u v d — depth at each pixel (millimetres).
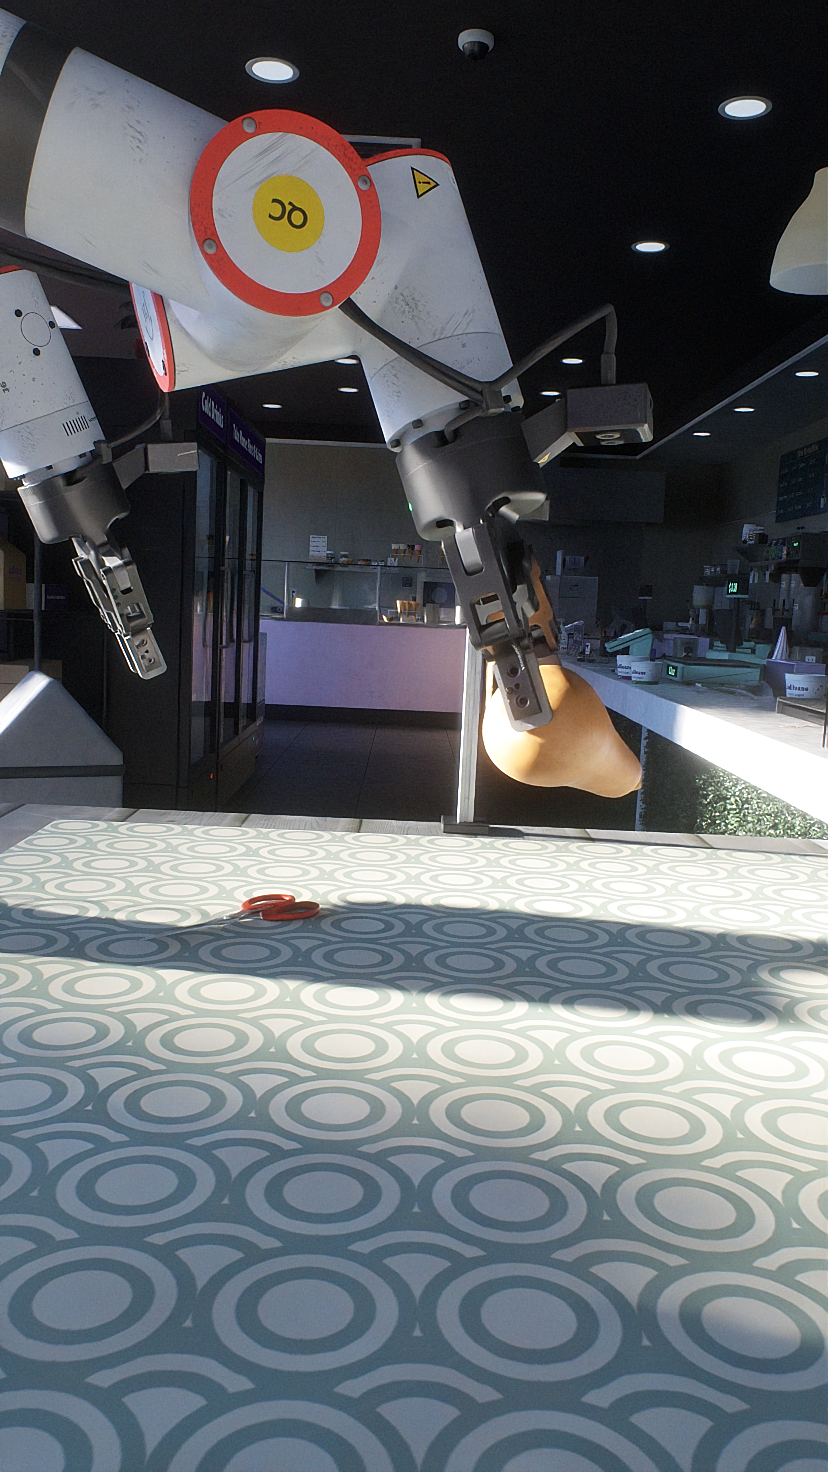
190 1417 398
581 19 3507
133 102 443
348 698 9855
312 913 1026
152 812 1480
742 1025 806
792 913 1119
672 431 10385
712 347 7710
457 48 3727
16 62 425
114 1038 729
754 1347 451
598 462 12138
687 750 2928
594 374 8774
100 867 1173
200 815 1475
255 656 6568
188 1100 646
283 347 537
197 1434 390
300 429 11904
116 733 4557
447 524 603
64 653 4517
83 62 440
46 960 875
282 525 12202
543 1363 435
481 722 10220
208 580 4919
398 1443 390
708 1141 625
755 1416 412
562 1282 488
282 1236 513
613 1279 492
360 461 12124
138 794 4588
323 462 12123
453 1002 824
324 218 461
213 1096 652
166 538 4463
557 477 11273
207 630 4951
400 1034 759
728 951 982
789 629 9176
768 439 10296
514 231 5518
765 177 4694
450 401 581
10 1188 543
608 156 4554
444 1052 732
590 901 1129
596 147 4471
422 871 1221
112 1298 463
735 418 9287
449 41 3683
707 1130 639
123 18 3633
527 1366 433
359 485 12154
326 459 12119
